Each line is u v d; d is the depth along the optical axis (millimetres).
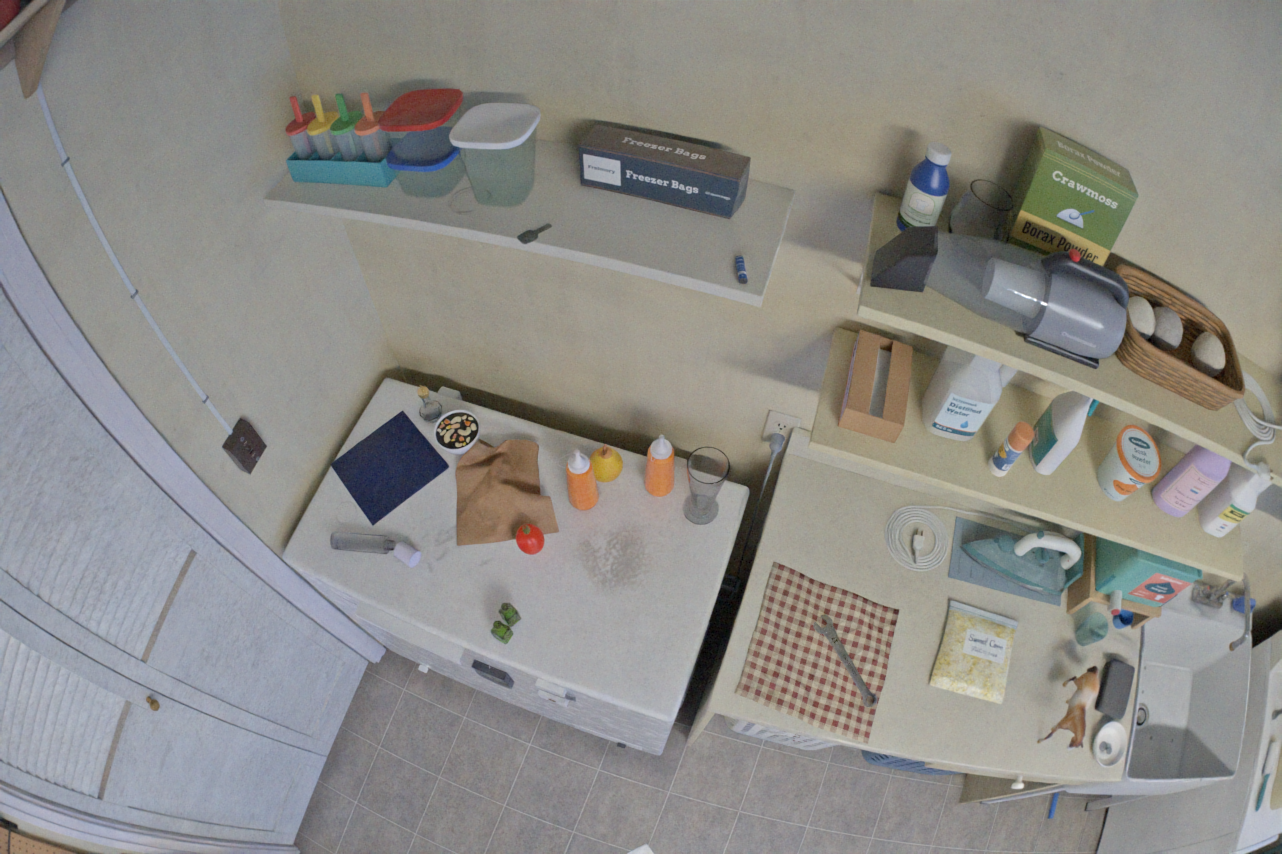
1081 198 660
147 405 923
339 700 1881
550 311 1376
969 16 606
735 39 765
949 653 1182
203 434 1094
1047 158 643
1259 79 388
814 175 907
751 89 824
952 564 1310
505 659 1266
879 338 1058
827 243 1001
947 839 1697
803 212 969
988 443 1007
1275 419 678
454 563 1374
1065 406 894
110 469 868
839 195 919
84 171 622
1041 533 1183
